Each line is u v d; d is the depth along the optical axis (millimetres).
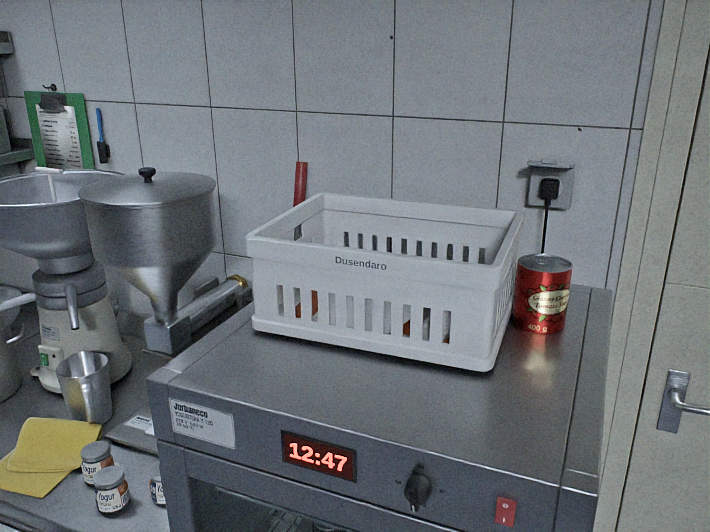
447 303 864
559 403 817
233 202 1609
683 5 1073
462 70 1265
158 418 900
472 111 1285
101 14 1570
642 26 1113
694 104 1118
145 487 1266
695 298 1237
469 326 864
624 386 1352
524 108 1242
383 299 899
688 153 1184
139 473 1306
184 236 1165
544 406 810
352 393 841
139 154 1678
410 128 1351
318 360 925
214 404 842
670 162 1165
